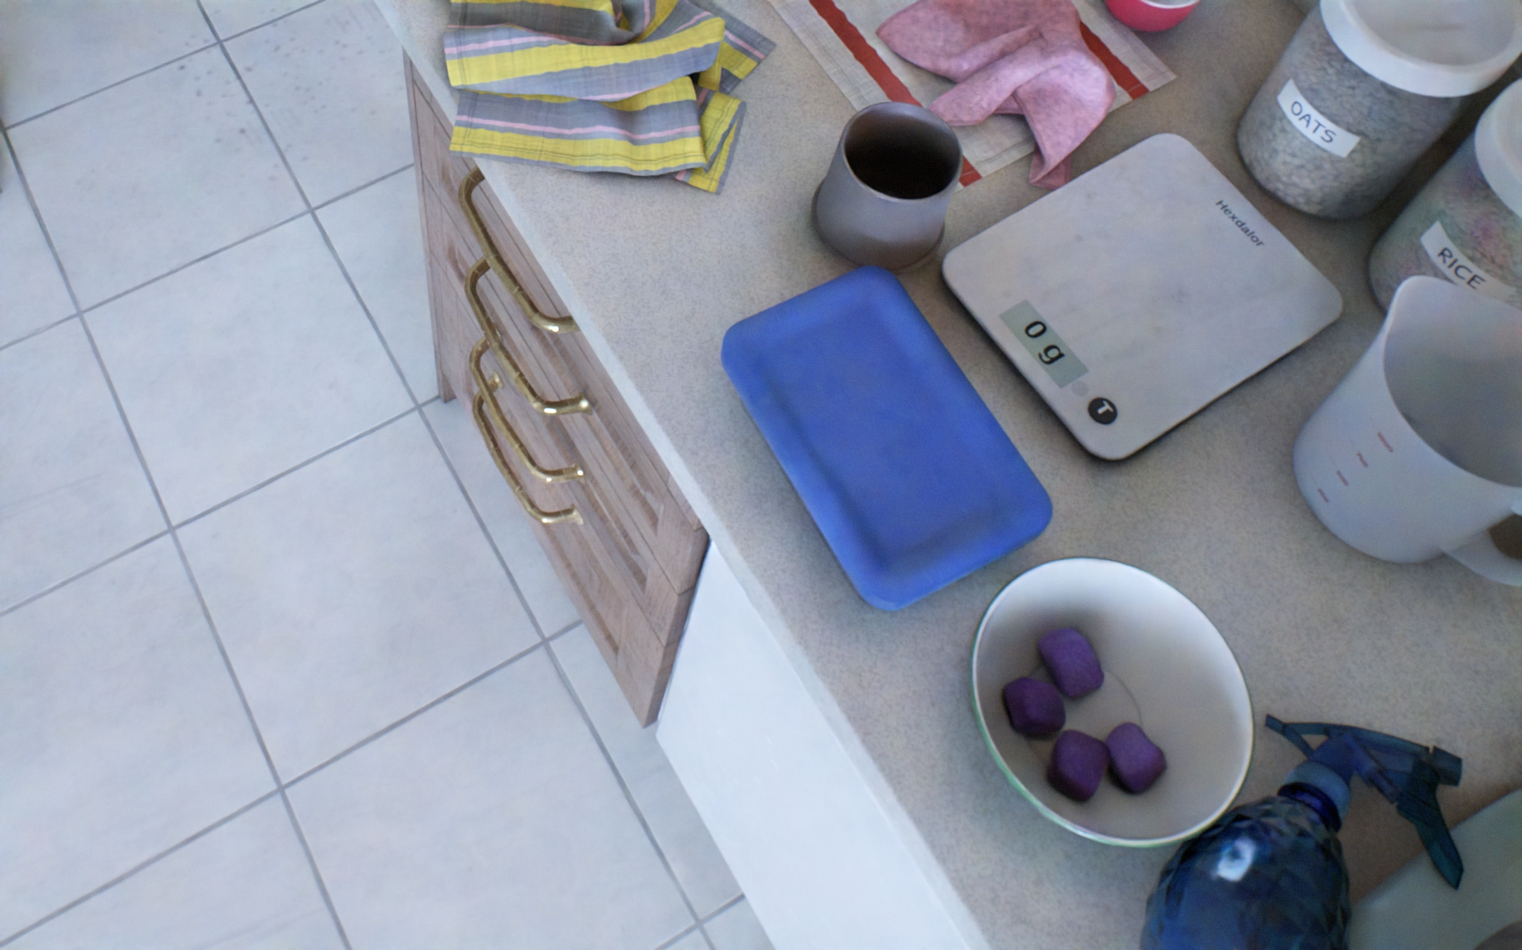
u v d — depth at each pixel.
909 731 0.892
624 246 1.078
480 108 1.145
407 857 1.675
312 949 1.624
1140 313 1.029
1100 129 1.137
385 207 2.153
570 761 1.733
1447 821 0.865
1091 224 1.069
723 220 1.091
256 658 1.797
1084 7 1.202
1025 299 1.035
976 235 1.064
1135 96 1.153
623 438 1.236
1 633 1.813
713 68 1.163
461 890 1.657
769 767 1.260
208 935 1.631
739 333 0.965
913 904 1.058
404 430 1.961
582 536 1.557
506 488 1.917
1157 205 1.078
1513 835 0.831
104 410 1.976
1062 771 0.843
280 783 1.718
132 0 2.367
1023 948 0.828
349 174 2.185
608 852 1.679
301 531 1.885
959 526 0.898
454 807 1.705
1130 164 1.098
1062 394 0.995
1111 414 0.984
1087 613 0.905
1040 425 1.002
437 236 1.586
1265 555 0.952
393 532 1.885
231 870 1.668
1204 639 0.869
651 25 1.170
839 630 0.925
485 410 1.743
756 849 1.422
